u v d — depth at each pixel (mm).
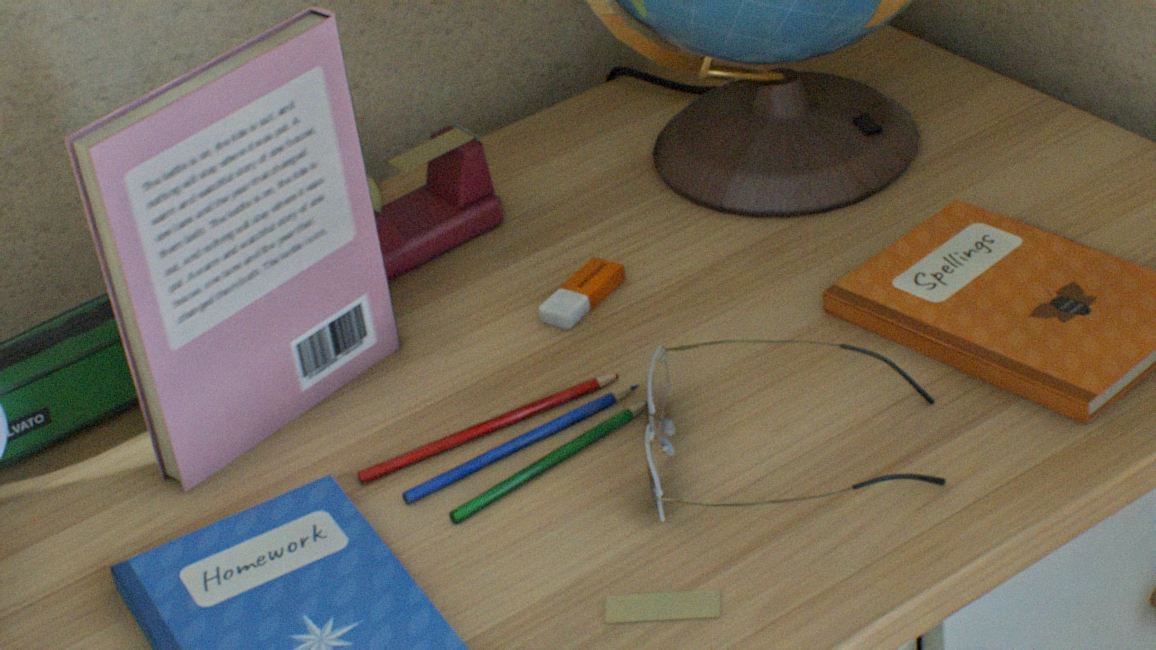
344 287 1196
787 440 1127
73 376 1190
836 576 1033
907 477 1061
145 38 1326
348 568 1062
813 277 1255
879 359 1144
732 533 1070
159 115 1060
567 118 1458
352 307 1206
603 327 1239
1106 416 1111
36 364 1185
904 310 1190
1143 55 1358
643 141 1418
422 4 1436
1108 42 1380
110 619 1074
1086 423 1106
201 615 1046
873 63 1469
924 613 1018
